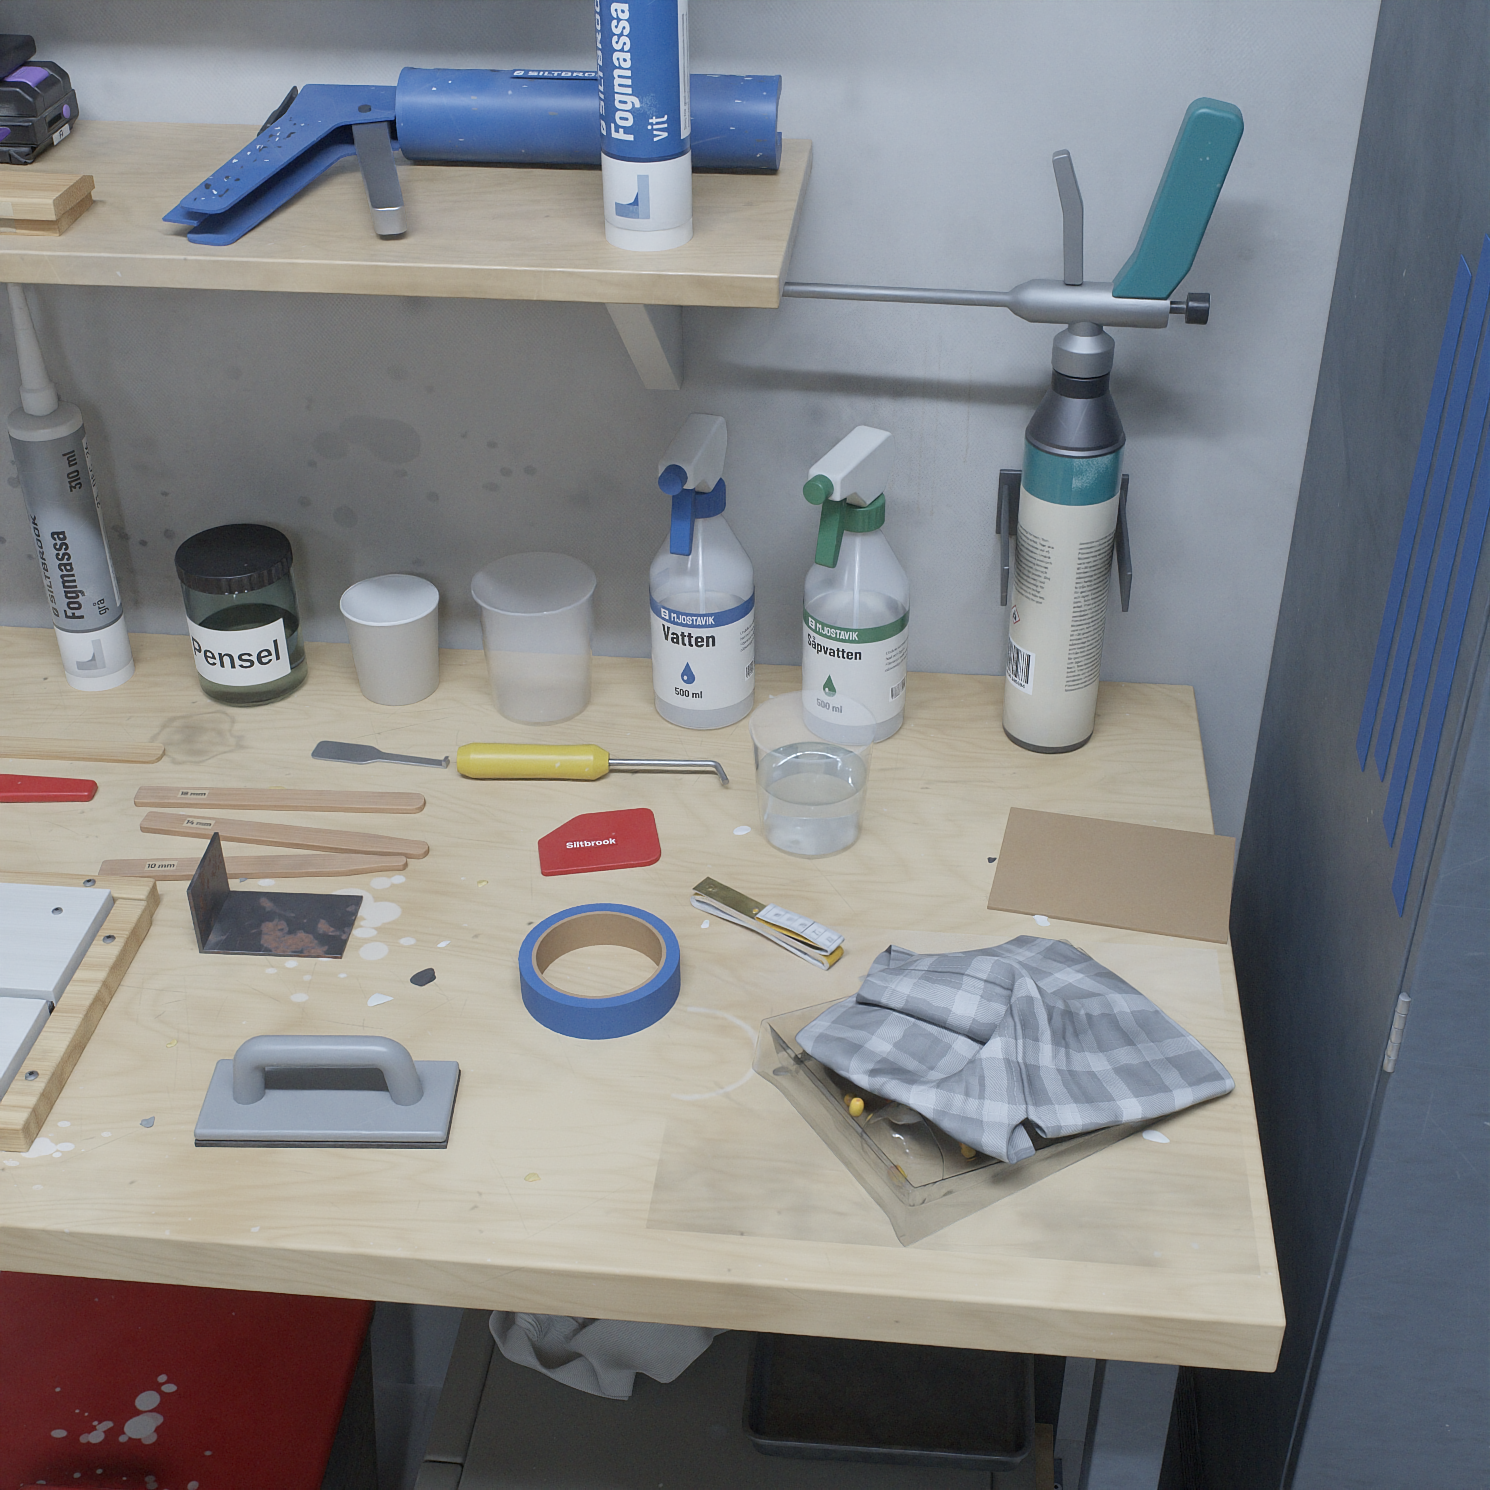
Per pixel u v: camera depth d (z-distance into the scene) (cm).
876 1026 113.1
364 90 125.6
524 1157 110.7
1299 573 137.9
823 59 127.1
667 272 111.0
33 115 125.3
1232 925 158.9
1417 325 107.0
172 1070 116.6
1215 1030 118.7
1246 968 151.1
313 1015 120.4
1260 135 126.9
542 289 112.3
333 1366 157.7
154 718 147.0
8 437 148.9
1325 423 131.4
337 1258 105.8
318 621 155.2
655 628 142.3
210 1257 106.8
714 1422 140.3
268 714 147.4
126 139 130.7
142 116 133.9
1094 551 133.3
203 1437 152.4
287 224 117.5
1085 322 126.1
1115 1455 114.4
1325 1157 119.0
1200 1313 101.5
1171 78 125.5
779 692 149.3
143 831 135.4
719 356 139.3
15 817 137.1
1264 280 132.2
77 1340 160.0
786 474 143.9
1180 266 123.1
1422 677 101.4
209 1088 113.7
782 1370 143.7
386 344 141.4
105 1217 107.3
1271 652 147.9
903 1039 112.7
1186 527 142.9
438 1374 206.0
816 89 128.2
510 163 126.2
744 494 145.1
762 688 149.8
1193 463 140.1
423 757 142.3
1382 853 108.5
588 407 142.5
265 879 131.3
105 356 144.3
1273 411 137.3
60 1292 164.0
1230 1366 103.2
